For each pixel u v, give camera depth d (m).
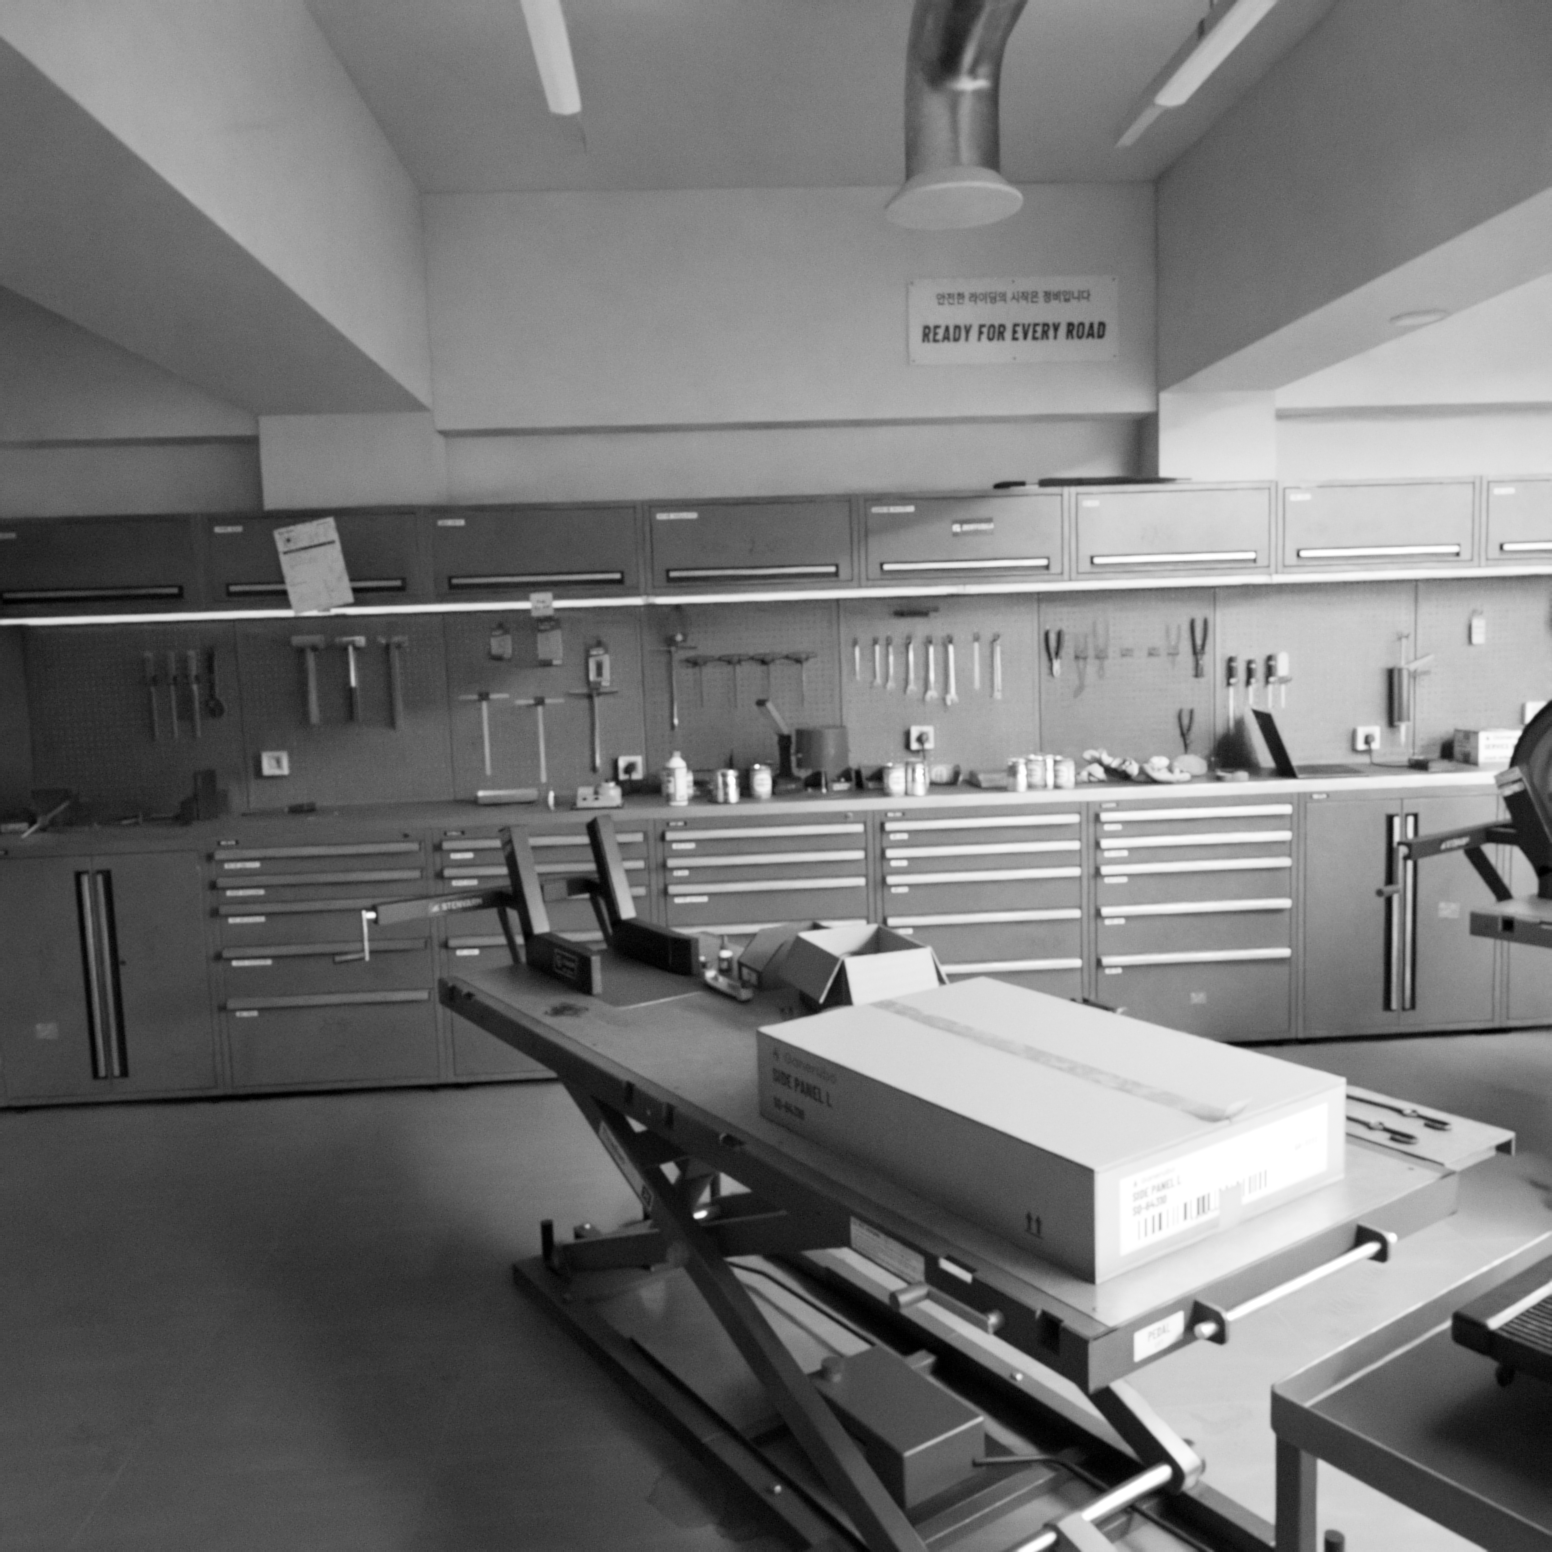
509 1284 3.221
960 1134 1.833
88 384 4.567
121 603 4.551
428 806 4.814
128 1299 3.213
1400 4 3.097
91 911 4.475
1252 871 4.696
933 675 5.013
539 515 4.604
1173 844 4.638
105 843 4.449
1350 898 4.728
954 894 4.640
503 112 3.903
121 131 2.104
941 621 4.994
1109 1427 2.481
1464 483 4.786
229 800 4.792
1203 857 4.680
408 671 4.896
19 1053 4.504
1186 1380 2.713
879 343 4.711
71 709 4.838
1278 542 4.768
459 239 4.590
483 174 4.411
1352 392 4.829
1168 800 4.651
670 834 4.529
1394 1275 3.114
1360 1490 2.354
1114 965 4.701
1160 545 4.744
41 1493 2.476
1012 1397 2.620
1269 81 3.789
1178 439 4.789
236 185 2.647
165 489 4.800
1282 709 5.107
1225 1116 1.758
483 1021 3.051
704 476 4.909
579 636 4.920
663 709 4.966
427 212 4.575
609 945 3.587
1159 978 4.716
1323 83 3.477
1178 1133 1.731
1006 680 5.032
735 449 4.906
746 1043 2.669
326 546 4.567
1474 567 4.827
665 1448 2.547
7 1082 4.512
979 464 4.965
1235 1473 2.413
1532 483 4.801
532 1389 2.764
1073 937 4.682
